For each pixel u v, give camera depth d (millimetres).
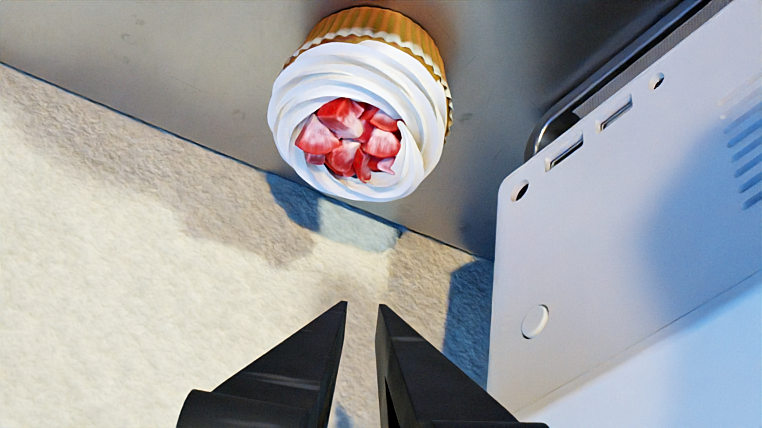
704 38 262
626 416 218
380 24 351
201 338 351
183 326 352
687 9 330
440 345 383
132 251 370
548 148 298
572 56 359
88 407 315
